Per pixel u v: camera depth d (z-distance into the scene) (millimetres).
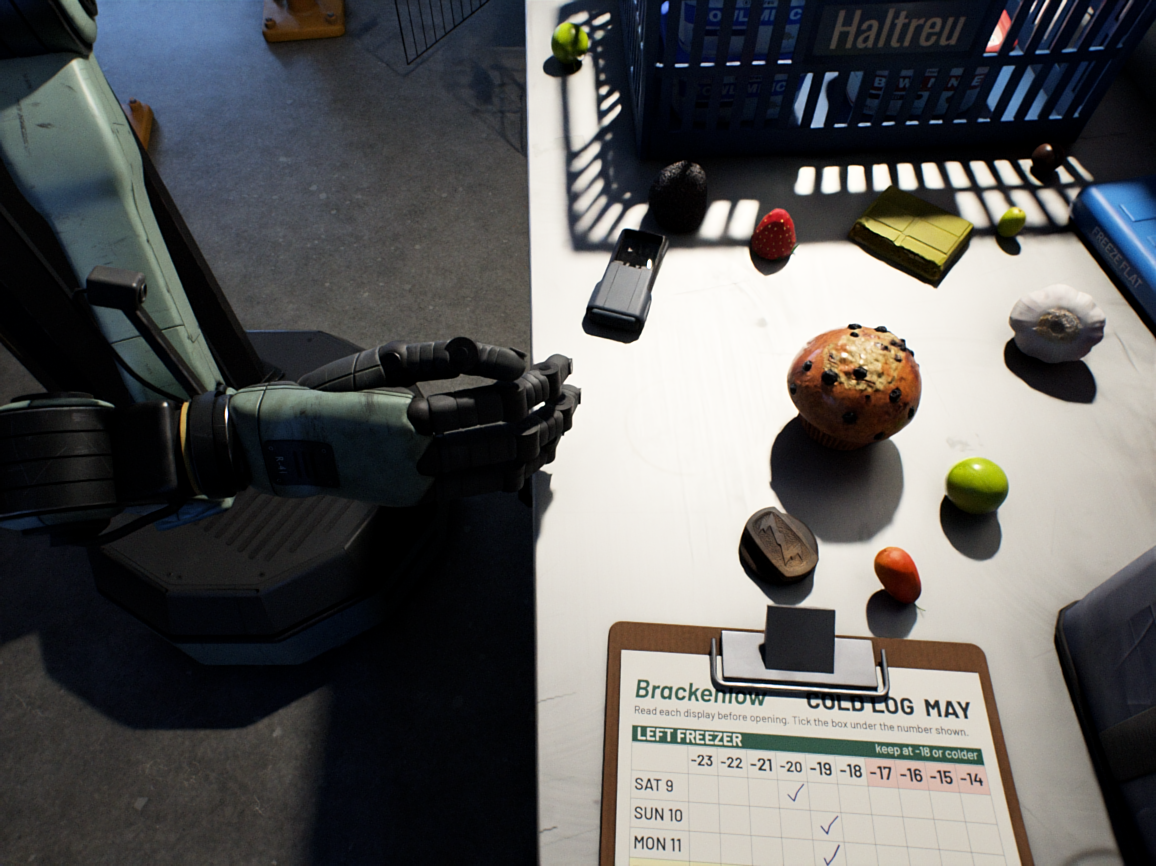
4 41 640
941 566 529
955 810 446
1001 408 597
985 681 486
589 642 501
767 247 669
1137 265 640
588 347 629
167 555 1205
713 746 464
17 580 1461
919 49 669
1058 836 445
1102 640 457
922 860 433
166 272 747
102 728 1322
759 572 521
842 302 654
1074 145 758
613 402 601
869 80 692
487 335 1770
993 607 514
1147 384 609
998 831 441
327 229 1949
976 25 654
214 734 1315
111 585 1230
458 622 1415
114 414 475
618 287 641
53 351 1003
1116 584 449
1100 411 596
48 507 446
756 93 743
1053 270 672
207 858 1220
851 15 642
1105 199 670
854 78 760
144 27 2405
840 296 658
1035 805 453
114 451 474
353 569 1227
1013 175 736
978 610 513
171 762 1293
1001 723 476
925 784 453
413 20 2431
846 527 544
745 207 715
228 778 1279
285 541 1216
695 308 651
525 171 2064
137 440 470
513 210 1986
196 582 1182
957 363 620
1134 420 591
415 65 2309
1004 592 520
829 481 564
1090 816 450
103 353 1060
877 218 684
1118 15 700
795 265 677
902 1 635
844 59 673
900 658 493
